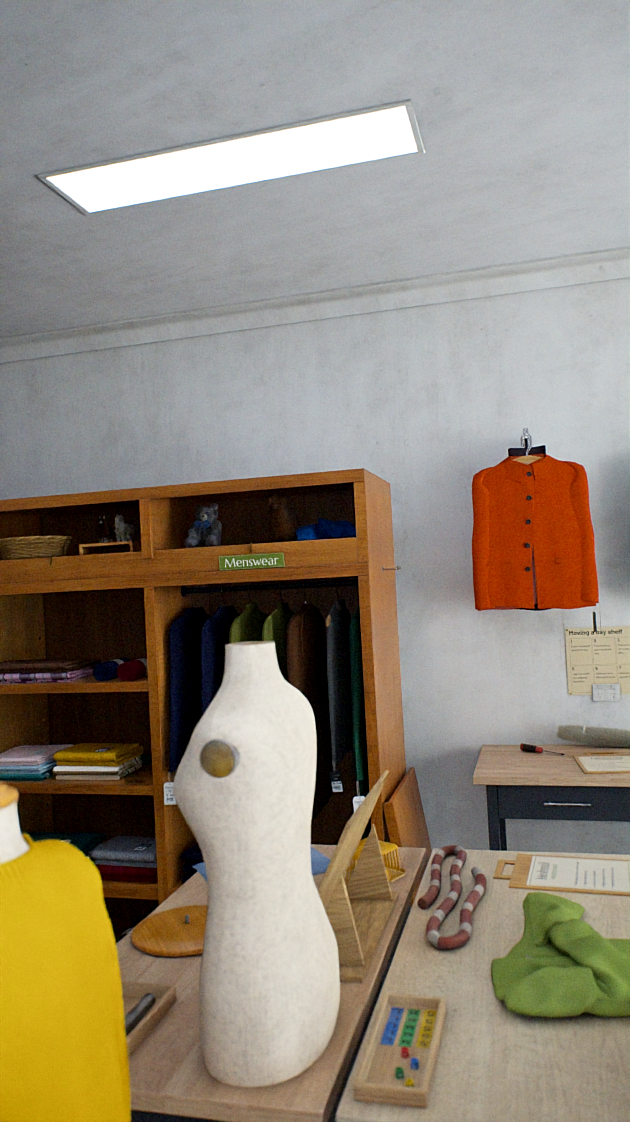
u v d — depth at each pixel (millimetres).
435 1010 1483
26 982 859
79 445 4368
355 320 3987
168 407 4237
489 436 3818
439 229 3293
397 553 3924
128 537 3576
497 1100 1231
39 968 880
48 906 926
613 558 3673
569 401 3728
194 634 3579
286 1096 1267
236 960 1312
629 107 2484
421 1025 1434
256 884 1333
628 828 3648
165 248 3337
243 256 3460
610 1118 1178
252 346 4122
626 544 3660
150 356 4266
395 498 3929
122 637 4041
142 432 4274
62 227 3096
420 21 2048
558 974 1499
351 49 2142
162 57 2134
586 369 3710
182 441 4216
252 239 3294
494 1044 1377
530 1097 1234
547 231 3368
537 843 3747
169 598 3503
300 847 1413
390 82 2294
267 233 3245
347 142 2588
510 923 1845
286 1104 1248
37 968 877
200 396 4192
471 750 3827
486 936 1785
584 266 3683
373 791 1852
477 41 2137
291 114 2426
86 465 4356
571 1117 1184
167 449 4237
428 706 3880
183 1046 1420
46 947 897
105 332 4287
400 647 3917
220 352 4166
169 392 4237
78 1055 929
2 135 2457
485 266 3719
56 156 2591
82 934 969
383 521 3490
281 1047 1296
